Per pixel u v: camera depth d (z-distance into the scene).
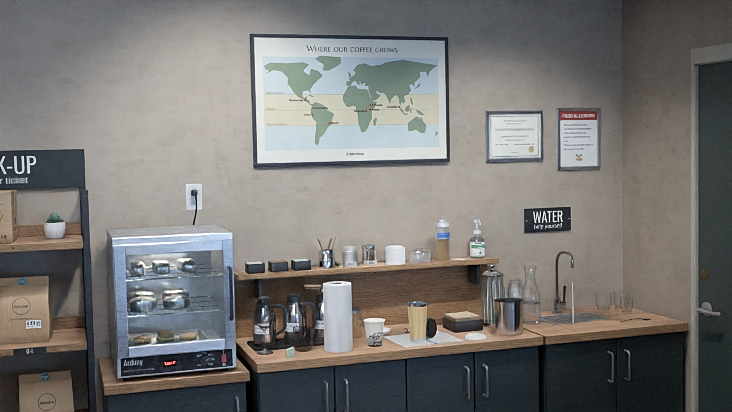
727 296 4.061
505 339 4.008
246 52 4.129
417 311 3.966
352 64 4.269
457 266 4.479
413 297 4.414
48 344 3.622
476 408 3.989
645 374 4.253
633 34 4.640
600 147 4.714
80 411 3.965
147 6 3.984
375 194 4.355
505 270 4.591
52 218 3.735
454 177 4.479
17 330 3.643
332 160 4.262
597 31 4.688
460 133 4.477
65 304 3.938
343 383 3.791
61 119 3.896
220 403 3.685
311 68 4.209
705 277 4.186
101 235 3.971
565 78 4.643
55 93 3.883
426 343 3.944
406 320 4.409
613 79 4.731
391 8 4.334
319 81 4.224
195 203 4.084
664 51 4.410
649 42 4.518
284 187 4.215
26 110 3.851
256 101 4.137
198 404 3.657
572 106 4.664
